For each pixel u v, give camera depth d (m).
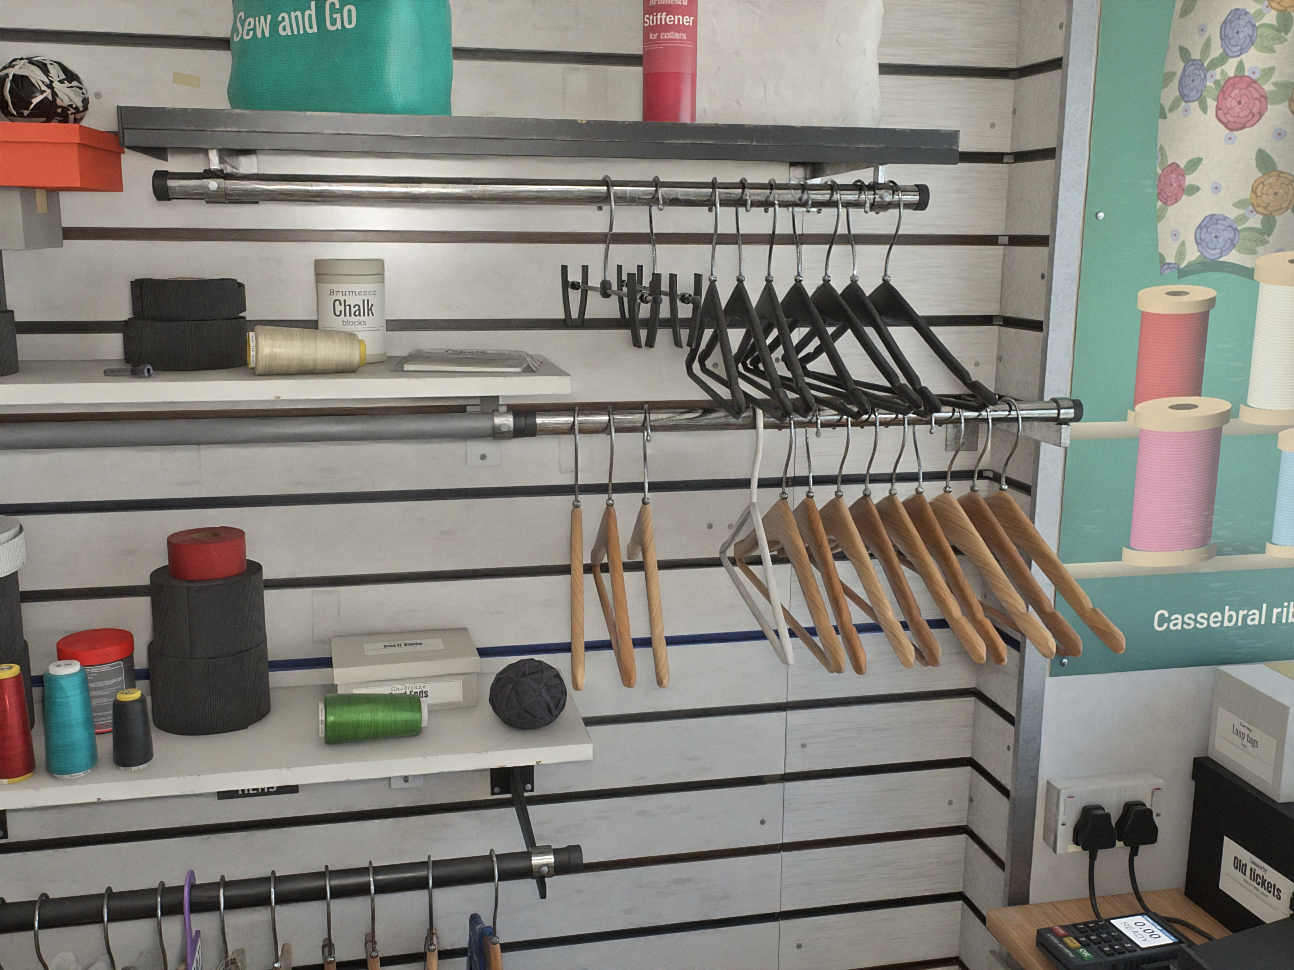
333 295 1.314
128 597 1.415
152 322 1.243
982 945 1.681
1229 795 1.522
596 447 1.499
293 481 1.430
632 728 1.580
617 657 1.172
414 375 1.235
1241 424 1.539
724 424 1.277
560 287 1.452
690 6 1.207
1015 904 1.608
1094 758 1.592
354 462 1.440
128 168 1.330
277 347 1.205
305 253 1.385
